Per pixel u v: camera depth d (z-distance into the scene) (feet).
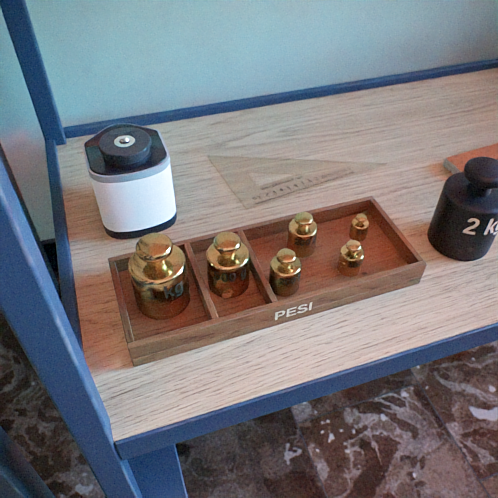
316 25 2.524
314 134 2.310
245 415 1.451
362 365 1.495
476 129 2.368
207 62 2.467
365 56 2.743
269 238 1.786
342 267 1.654
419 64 2.900
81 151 2.181
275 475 2.229
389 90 2.600
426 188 2.059
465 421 2.421
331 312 1.618
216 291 1.588
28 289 0.853
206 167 2.123
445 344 1.574
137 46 2.303
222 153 2.194
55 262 2.960
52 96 2.058
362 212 1.888
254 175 2.093
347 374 1.489
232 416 1.428
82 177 2.059
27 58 1.920
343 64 2.732
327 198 2.003
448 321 1.604
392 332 1.570
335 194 2.021
